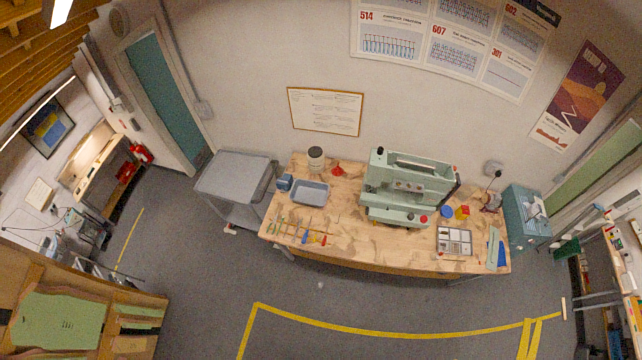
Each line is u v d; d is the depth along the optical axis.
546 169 0.742
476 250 0.908
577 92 0.283
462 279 1.256
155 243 1.899
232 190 1.392
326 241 1.057
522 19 0.275
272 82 1.008
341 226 1.105
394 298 1.510
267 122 1.288
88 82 1.160
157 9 0.585
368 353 1.216
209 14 0.665
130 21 0.610
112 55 0.836
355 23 0.634
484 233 0.963
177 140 2.057
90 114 1.520
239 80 1.033
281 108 1.158
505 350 0.822
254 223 1.883
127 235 1.942
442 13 0.461
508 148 0.818
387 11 0.547
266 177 1.911
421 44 0.616
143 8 0.552
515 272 1.344
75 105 1.180
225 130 1.465
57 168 1.052
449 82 0.710
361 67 0.815
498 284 1.336
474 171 1.085
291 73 0.936
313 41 0.759
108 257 1.685
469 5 0.373
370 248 1.014
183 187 2.422
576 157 0.504
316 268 1.754
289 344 1.313
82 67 0.924
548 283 1.055
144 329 1.025
